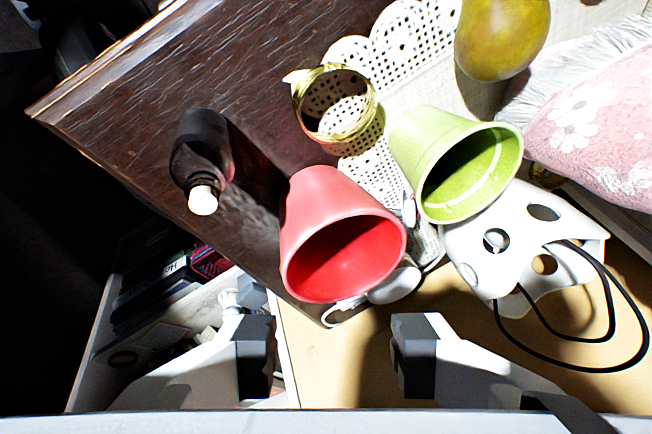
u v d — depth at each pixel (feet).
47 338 4.590
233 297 2.479
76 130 0.697
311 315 1.520
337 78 0.794
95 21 2.496
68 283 4.063
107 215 3.603
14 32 2.415
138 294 2.960
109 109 0.689
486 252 0.985
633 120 0.685
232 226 1.010
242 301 2.323
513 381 0.200
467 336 1.417
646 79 0.672
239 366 0.263
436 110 0.860
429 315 0.296
